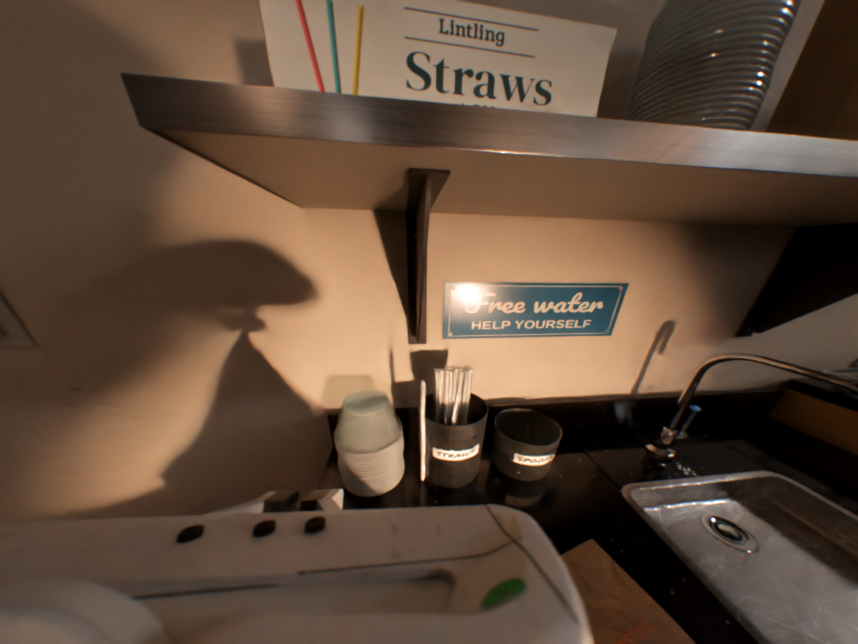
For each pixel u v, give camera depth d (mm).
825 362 572
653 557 303
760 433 530
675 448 482
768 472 429
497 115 139
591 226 383
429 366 453
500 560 62
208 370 407
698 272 438
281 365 419
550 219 372
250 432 467
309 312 387
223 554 71
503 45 161
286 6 141
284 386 436
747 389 579
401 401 478
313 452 505
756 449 483
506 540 71
